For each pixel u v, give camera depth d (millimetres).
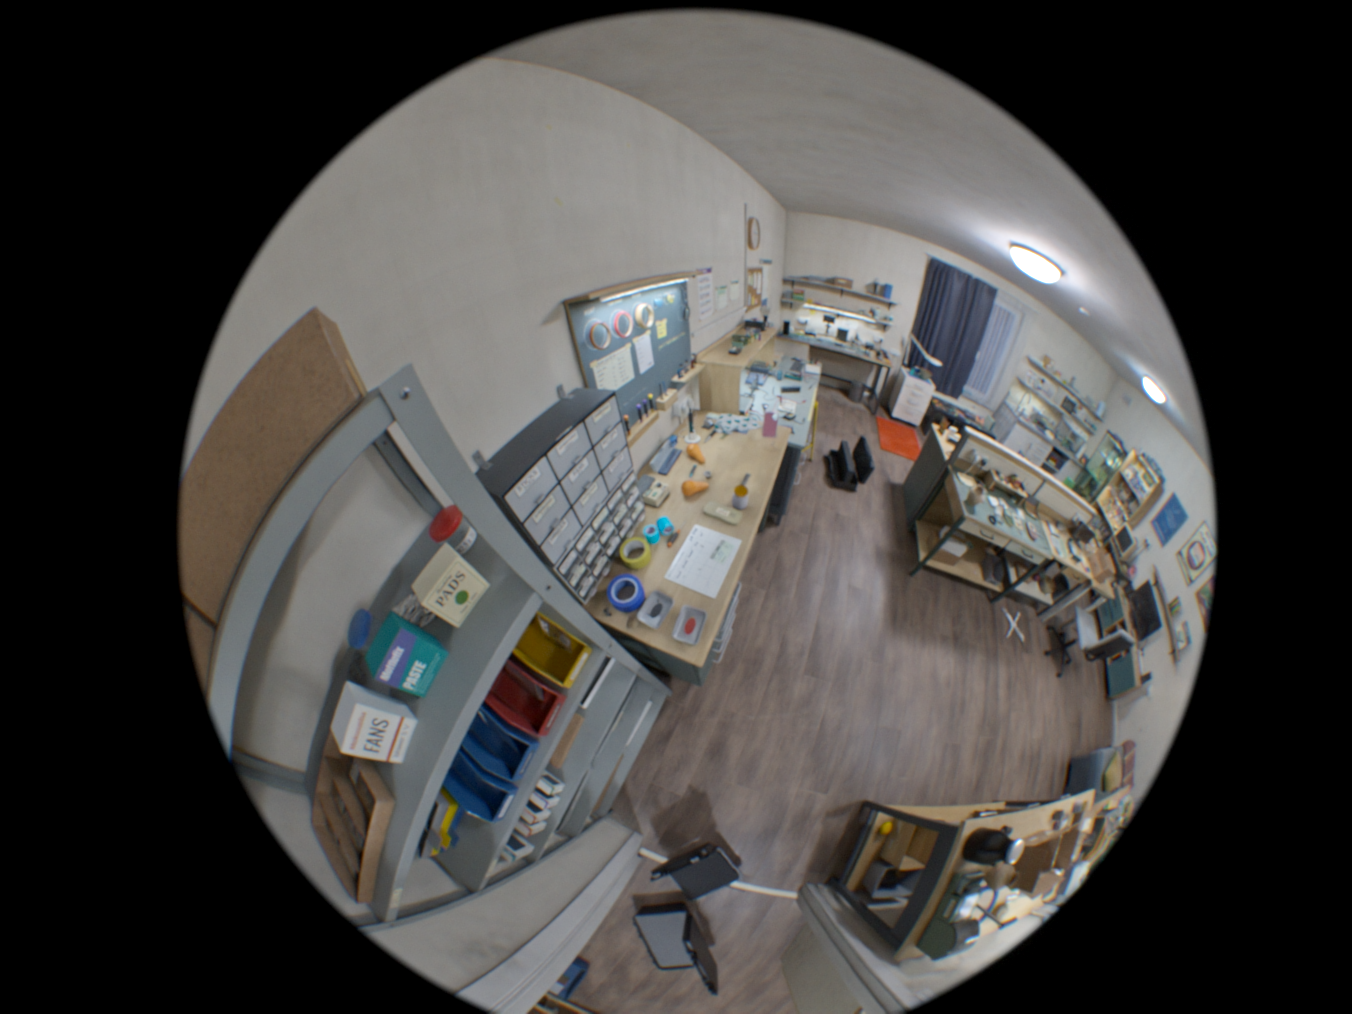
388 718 174
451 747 218
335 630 244
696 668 992
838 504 2325
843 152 453
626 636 1044
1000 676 1220
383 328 219
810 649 1617
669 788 1165
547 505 636
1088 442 1490
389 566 380
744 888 738
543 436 610
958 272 1563
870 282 2378
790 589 1879
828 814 984
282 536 52
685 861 711
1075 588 962
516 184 243
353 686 150
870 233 1846
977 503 1221
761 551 2078
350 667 236
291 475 77
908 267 1951
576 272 564
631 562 955
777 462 1309
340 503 251
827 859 794
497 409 557
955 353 2395
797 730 1327
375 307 181
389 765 162
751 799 1104
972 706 1166
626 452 889
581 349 711
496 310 429
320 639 204
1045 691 975
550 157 238
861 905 387
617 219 556
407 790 150
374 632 266
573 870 494
